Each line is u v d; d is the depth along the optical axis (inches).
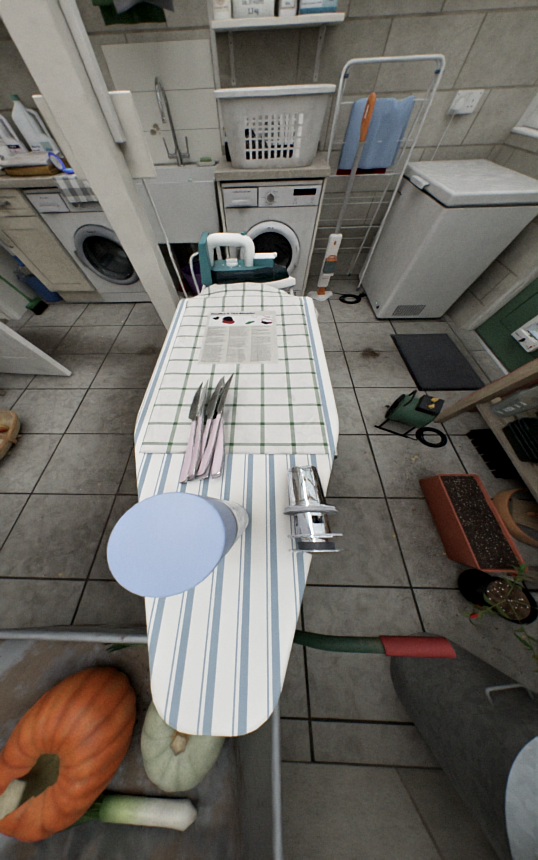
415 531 40.52
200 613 9.76
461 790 19.33
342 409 55.33
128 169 18.00
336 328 72.70
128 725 19.00
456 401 55.69
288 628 9.42
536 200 44.30
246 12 40.76
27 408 58.28
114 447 51.38
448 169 52.98
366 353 65.93
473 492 38.51
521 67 47.89
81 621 35.07
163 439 14.41
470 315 66.84
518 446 36.52
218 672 8.78
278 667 8.81
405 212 58.32
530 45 45.62
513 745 17.42
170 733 18.82
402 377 60.46
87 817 17.94
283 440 14.19
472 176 49.23
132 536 4.17
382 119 49.43
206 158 59.20
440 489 39.45
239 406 15.77
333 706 29.68
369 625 33.87
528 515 40.11
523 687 22.89
